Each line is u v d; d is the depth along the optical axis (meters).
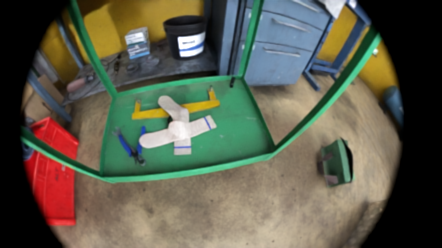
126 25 0.804
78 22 0.220
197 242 0.466
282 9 0.422
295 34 0.549
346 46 0.857
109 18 0.674
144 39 0.771
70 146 0.556
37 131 0.392
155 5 0.741
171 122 0.508
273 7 0.417
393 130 0.949
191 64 0.789
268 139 0.529
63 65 0.770
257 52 0.653
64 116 0.649
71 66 0.843
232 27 0.515
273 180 0.634
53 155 0.169
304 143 0.752
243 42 0.590
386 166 0.619
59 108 0.588
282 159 0.695
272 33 0.549
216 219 0.532
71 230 0.341
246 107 0.608
